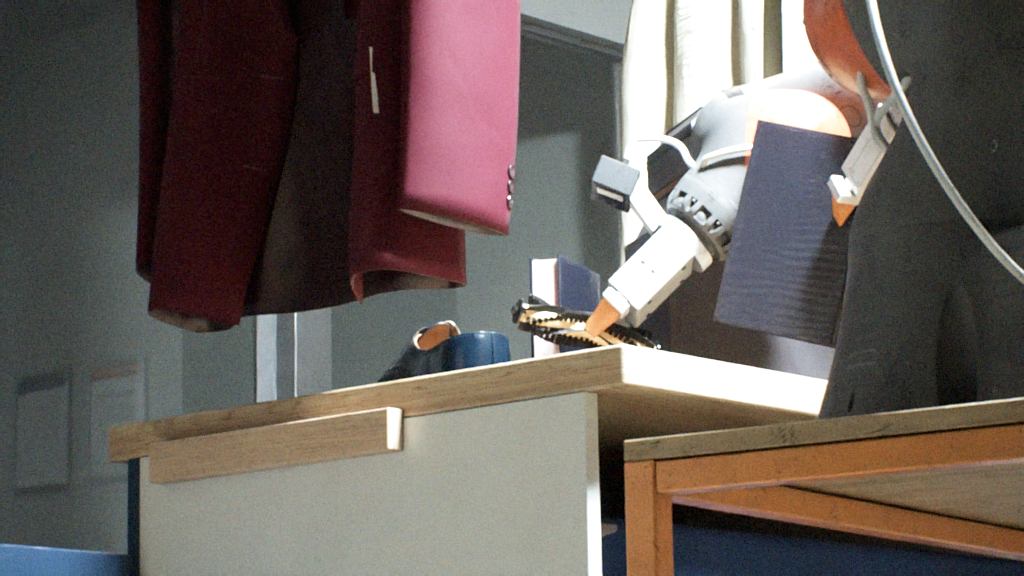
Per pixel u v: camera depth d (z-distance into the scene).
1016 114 2.169
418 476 2.732
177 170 3.031
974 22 2.166
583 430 2.605
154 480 2.946
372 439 2.748
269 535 2.856
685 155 3.136
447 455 2.711
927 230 2.165
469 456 2.692
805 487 2.320
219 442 2.888
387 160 2.838
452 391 2.717
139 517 2.989
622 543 2.688
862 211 2.219
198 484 2.933
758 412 2.764
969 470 2.233
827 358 3.307
